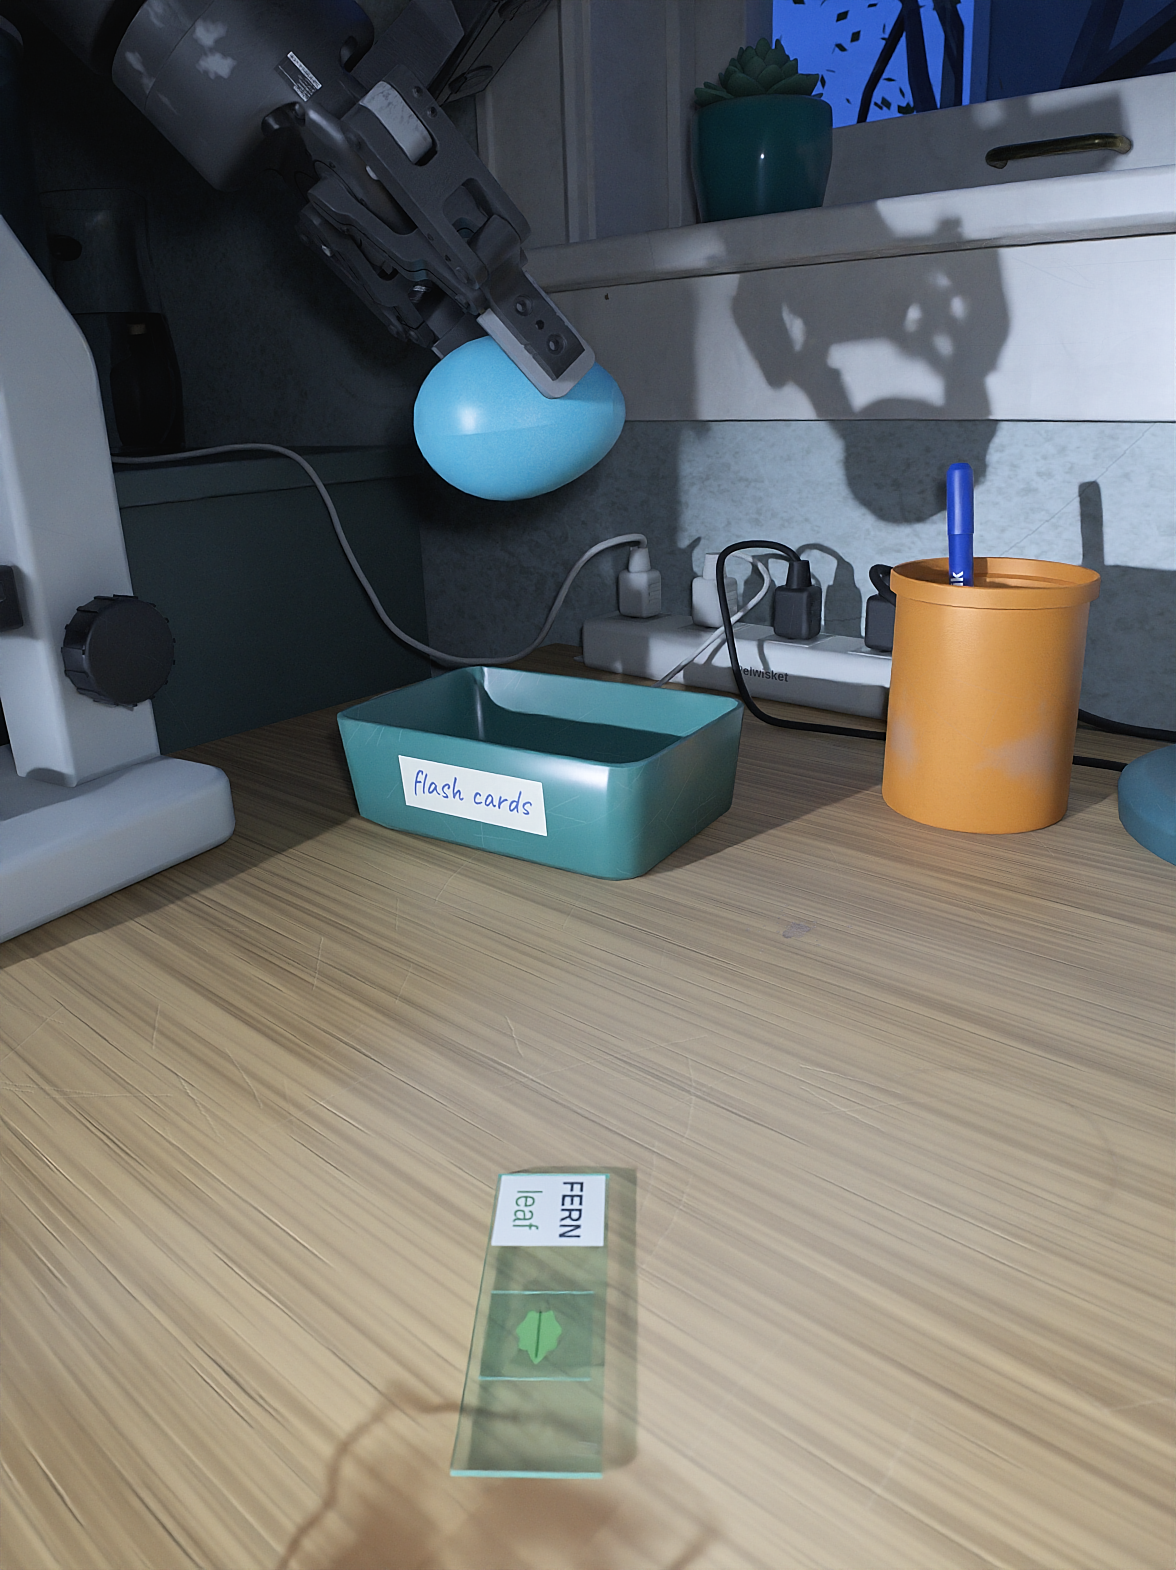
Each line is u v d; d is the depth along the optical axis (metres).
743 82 0.577
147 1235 0.236
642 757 0.481
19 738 0.434
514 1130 0.268
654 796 0.388
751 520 0.681
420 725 0.493
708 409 0.662
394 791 0.441
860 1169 0.249
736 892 0.390
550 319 0.347
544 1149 0.260
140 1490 0.177
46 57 1.058
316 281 0.884
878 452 0.613
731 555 0.643
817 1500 0.173
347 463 0.774
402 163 0.300
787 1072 0.286
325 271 0.873
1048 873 0.395
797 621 0.611
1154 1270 0.216
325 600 0.799
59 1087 0.289
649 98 0.704
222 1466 0.182
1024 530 0.572
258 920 0.381
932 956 0.341
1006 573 0.466
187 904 0.395
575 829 0.395
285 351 0.936
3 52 0.600
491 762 0.405
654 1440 0.185
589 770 0.380
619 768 0.374
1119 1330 0.202
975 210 0.495
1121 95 0.563
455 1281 0.221
